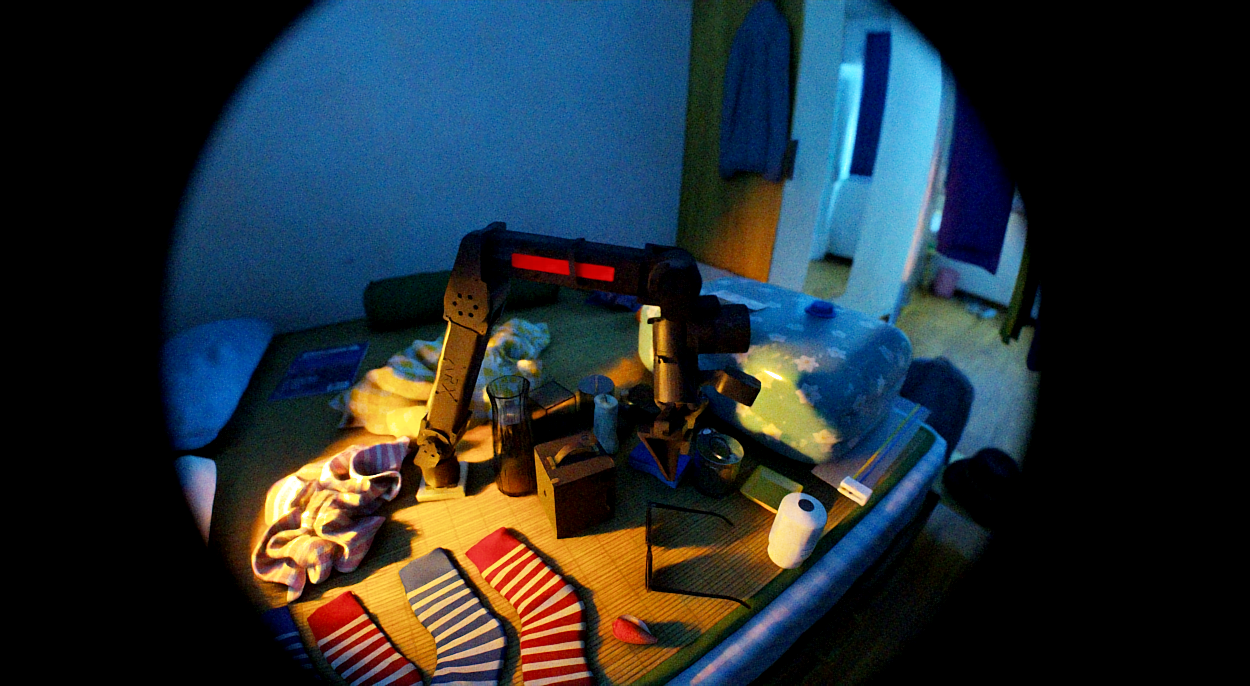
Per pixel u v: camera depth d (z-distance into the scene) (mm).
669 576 525
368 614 455
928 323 2675
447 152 1389
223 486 620
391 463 664
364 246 1363
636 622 456
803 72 1345
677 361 468
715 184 1803
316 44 1035
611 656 428
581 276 450
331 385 943
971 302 3089
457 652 417
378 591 486
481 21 1263
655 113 1767
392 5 1101
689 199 1970
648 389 897
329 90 1117
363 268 1389
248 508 585
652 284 437
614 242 1926
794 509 499
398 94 1230
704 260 1977
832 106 1502
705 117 1753
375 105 1207
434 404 564
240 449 717
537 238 458
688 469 707
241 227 1127
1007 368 2046
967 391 1013
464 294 461
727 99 1529
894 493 649
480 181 1492
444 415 571
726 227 1808
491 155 1475
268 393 908
